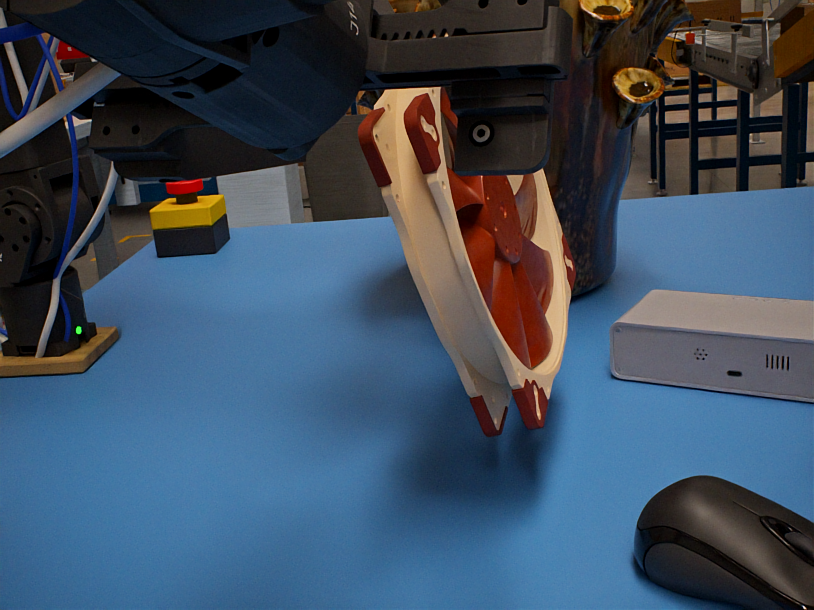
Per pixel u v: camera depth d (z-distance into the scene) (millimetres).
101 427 663
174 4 210
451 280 447
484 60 291
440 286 450
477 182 498
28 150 726
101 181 2433
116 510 548
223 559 489
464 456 573
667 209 1126
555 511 505
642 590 433
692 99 4206
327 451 596
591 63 737
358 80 299
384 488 545
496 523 498
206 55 233
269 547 496
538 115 305
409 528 501
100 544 513
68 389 738
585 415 613
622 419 602
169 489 566
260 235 1184
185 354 791
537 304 542
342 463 579
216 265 1062
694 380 634
